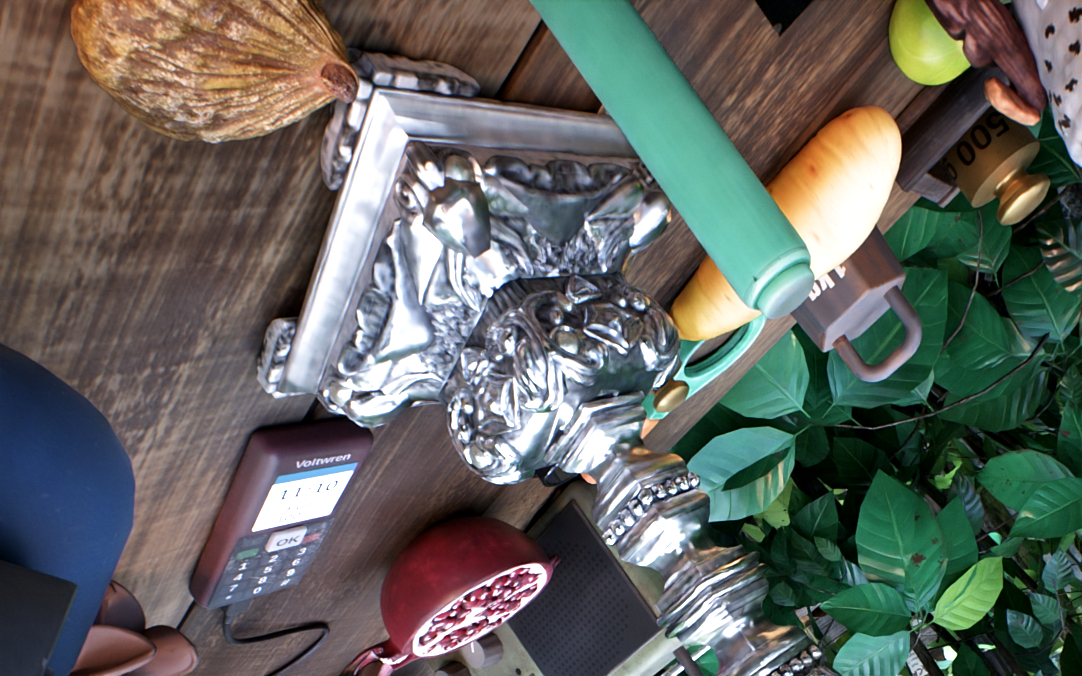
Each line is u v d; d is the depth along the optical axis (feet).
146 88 0.556
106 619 1.092
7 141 0.579
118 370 0.811
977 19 0.843
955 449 19.490
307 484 1.099
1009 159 1.306
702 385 1.690
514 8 0.731
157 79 0.553
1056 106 0.828
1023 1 0.836
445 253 0.765
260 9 0.543
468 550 1.478
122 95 0.562
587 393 0.845
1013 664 5.558
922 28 1.008
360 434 1.099
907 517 3.650
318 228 0.809
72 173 0.624
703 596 0.861
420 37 0.700
